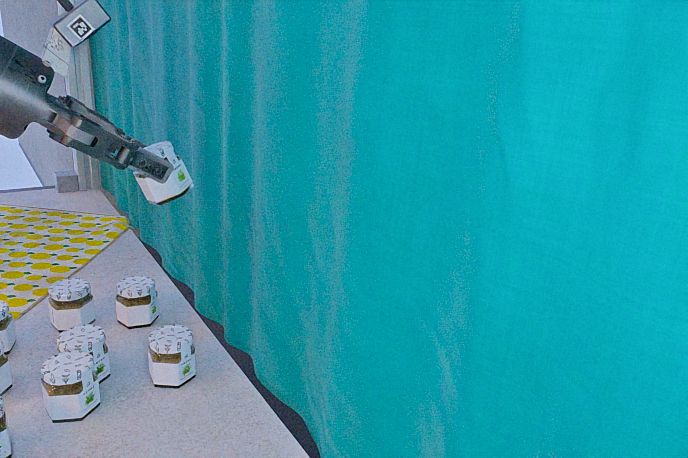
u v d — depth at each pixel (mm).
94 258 829
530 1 243
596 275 238
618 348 230
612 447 240
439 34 304
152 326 665
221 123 588
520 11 249
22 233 892
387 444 408
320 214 442
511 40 257
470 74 292
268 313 540
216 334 2063
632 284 221
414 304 360
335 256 420
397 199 347
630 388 229
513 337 285
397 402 392
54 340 622
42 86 441
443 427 337
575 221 249
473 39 287
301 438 1586
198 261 678
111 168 1083
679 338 213
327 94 408
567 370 258
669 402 221
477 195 292
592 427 245
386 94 335
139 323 656
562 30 234
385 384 393
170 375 552
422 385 366
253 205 553
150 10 712
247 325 615
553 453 268
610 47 224
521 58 251
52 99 469
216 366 600
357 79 358
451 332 325
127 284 655
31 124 3646
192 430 505
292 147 458
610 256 229
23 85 432
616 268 227
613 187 227
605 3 222
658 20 204
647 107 209
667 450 226
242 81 524
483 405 305
